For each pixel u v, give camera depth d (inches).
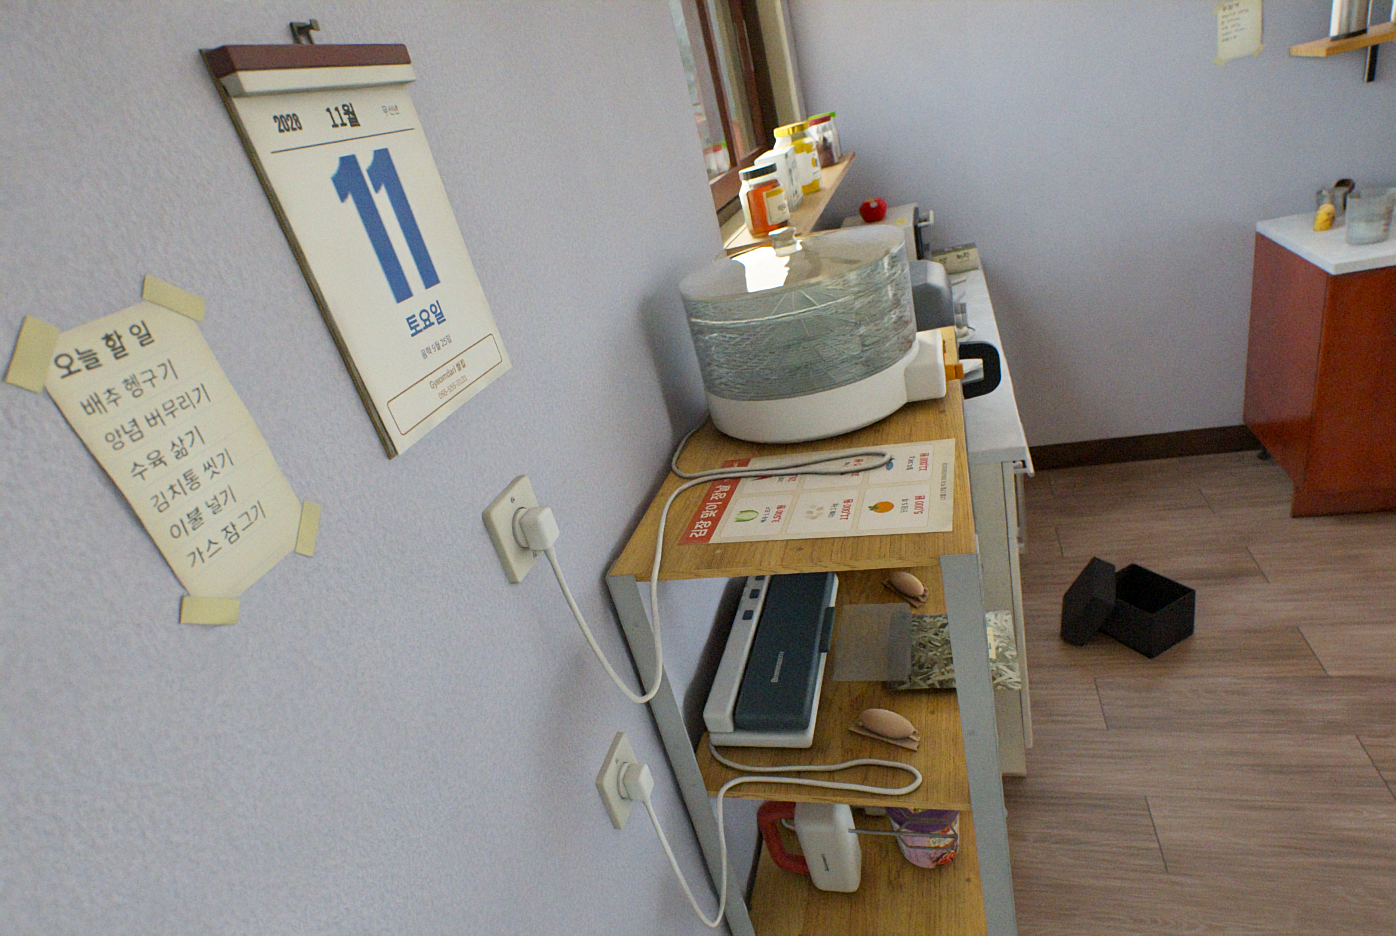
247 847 16.93
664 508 37.20
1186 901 57.16
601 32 39.76
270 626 18.00
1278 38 84.56
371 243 21.98
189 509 16.31
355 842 19.74
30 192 14.13
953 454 34.89
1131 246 98.23
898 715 38.63
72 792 13.84
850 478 35.43
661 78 47.96
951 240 103.74
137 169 16.06
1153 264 98.54
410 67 23.67
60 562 14.01
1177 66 88.14
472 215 27.31
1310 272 80.55
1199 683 74.12
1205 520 95.43
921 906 44.34
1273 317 91.03
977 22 91.27
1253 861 58.42
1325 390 81.47
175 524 16.00
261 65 18.35
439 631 23.55
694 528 35.10
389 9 24.13
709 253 54.05
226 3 18.50
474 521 25.73
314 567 19.35
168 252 16.52
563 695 30.00
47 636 13.71
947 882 45.19
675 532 35.30
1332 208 83.41
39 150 14.34
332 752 19.33
